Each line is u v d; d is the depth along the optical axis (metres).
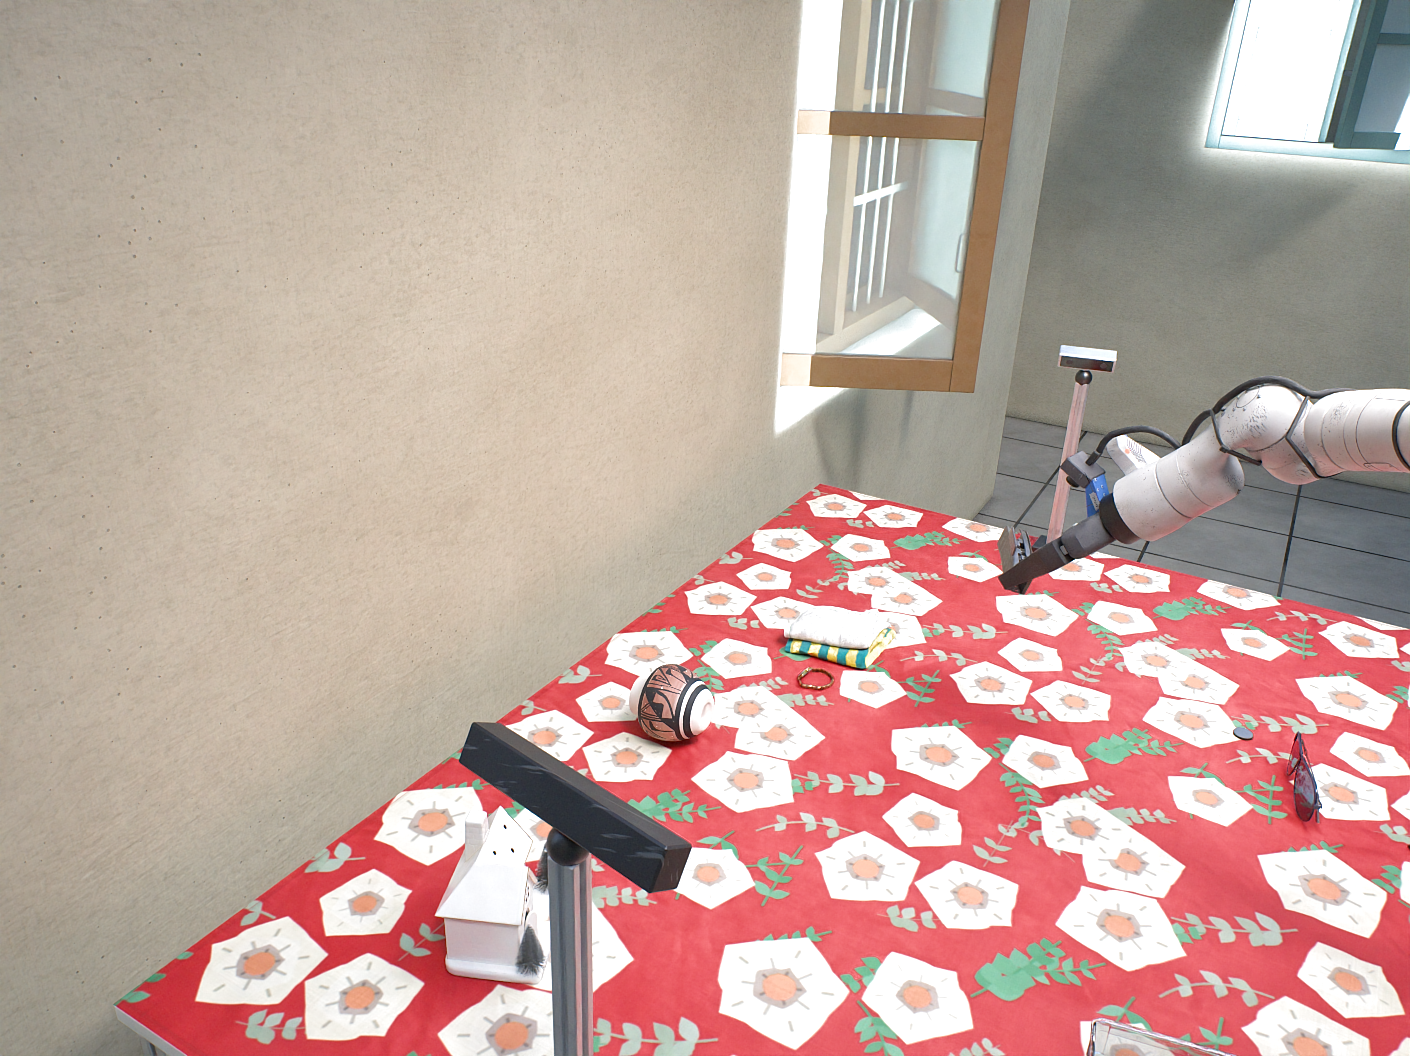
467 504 1.504
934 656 1.672
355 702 1.401
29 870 1.054
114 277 0.988
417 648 1.483
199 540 1.135
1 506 0.948
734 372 2.123
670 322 1.866
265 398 1.166
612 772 1.395
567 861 0.674
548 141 1.473
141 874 1.171
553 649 1.786
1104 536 1.204
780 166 2.088
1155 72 4.491
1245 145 4.449
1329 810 1.376
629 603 1.974
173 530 1.105
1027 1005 1.089
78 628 1.039
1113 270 4.837
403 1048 1.020
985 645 1.707
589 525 1.793
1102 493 1.225
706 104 1.802
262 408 1.165
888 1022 1.065
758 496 2.365
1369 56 4.000
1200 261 4.659
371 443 1.318
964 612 1.798
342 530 1.310
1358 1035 1.070
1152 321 4.835
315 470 1.250
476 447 1.492
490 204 1.402
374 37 1.179
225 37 1.028
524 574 1.663
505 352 1.499
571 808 0.652
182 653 1.150
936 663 1.655
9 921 1.048
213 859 1.254
